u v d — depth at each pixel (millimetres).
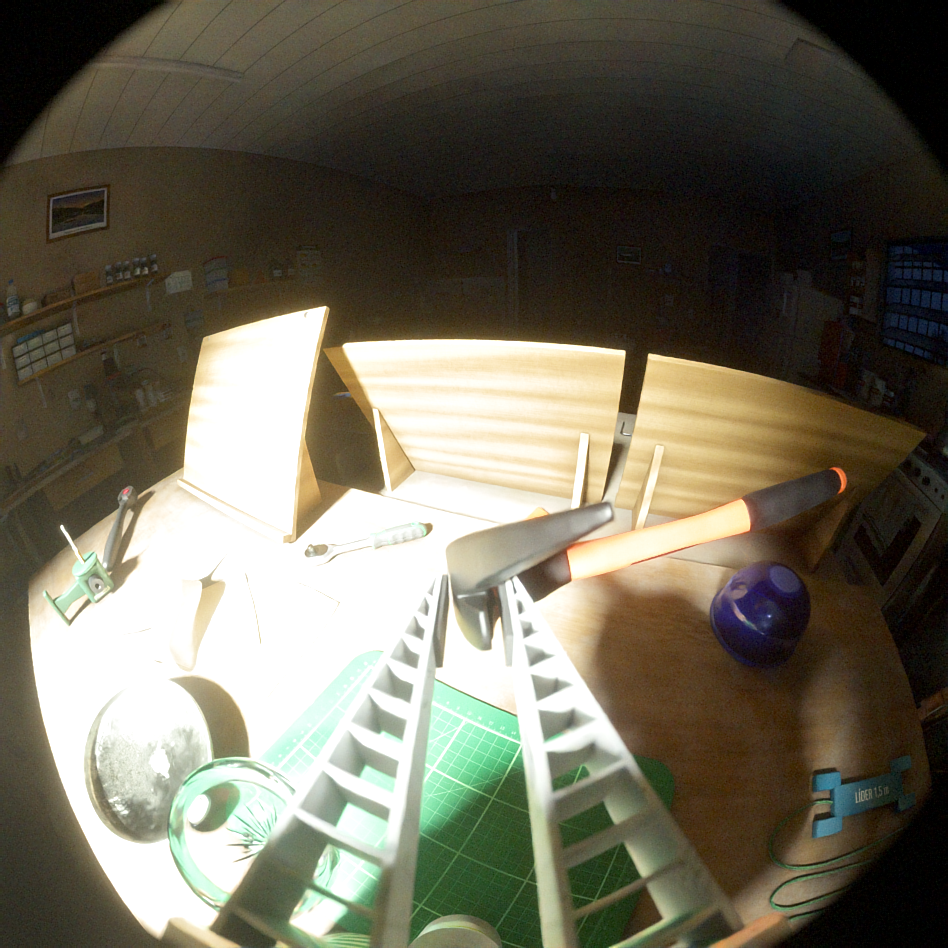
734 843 91
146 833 68
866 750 89
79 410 1058
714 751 166
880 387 1056
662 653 262
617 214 3162
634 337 3861
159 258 1279
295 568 383
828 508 343
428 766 190
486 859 124
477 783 178
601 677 252
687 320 3455
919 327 882
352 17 476
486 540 77
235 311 1985
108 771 96
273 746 187
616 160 2205
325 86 989
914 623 545
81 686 160
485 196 3540
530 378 397
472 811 158
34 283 542
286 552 409
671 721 201
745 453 351
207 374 534
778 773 124
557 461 522
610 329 3944
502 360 388
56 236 548
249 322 2131
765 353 2148
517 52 849
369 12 467
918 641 417
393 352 436
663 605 313
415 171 2706
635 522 486
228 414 491
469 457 602
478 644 81
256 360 461
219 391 508
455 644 295
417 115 1551
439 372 442
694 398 324
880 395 1070
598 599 332
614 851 117
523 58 901
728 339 4461
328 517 479
